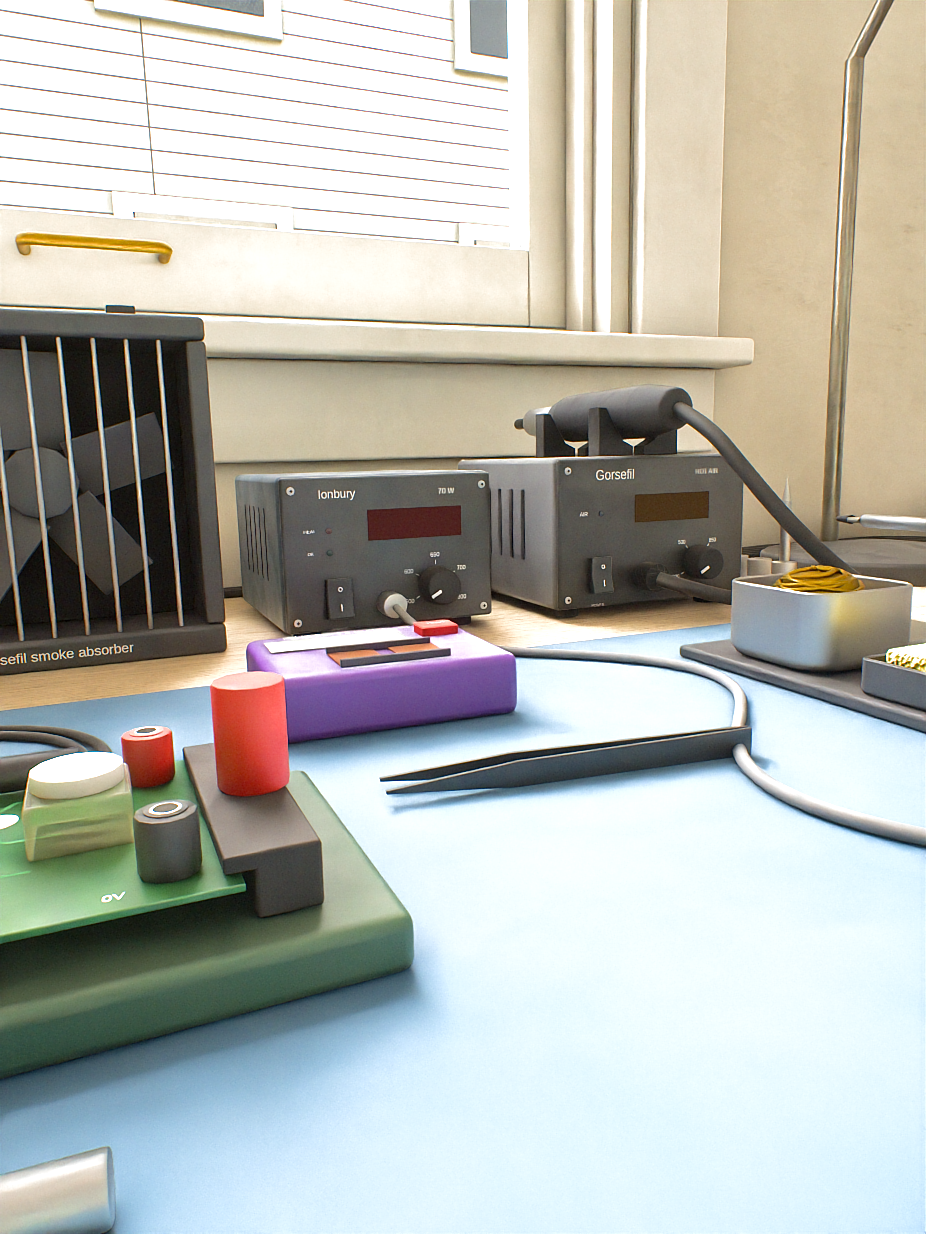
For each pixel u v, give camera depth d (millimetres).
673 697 346
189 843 158
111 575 456
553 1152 122
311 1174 119
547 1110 129
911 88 881
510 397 743
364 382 691
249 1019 152
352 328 650
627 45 754
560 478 507
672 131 762
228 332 616
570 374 762
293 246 728
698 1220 110
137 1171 120
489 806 242
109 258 675
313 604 470
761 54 807
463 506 496
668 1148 122
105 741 309
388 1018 151
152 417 444
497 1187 116
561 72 798
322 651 335
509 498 564
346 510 469
